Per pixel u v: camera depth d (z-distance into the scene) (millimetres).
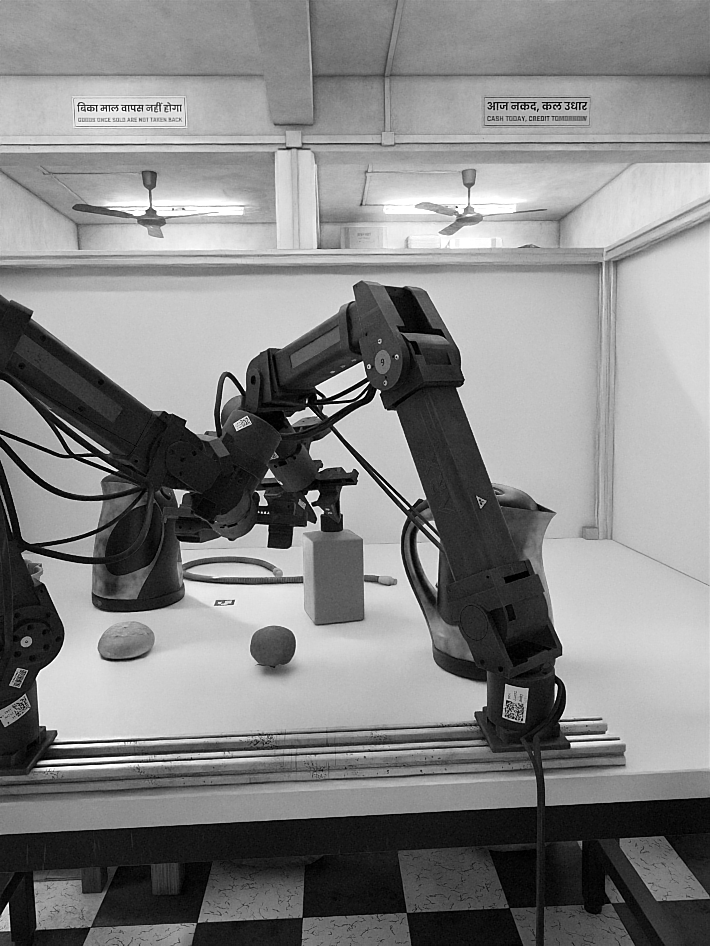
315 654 901
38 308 1482
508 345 1550
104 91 3753
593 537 1575
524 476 1581
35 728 611
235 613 1080
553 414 1571
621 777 606
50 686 814
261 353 869
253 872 1808
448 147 3854
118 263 1454
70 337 1492
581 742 621
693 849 1868
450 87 3824
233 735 647
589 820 619
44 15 3152
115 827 583
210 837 600
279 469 929
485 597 612
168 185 5667
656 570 1296
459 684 799
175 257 1467
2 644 581
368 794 594
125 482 1089
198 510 710
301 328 1519
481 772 612
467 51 3550
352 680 816
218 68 3685
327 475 958
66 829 581
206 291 1500
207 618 1058
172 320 1501
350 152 3852
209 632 994
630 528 1482
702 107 3889
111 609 1095
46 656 596
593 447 1584
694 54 3624
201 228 6900
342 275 1514
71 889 1757
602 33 3396
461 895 1712
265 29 2818
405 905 1684
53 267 1474
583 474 1589
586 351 1562
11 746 589
